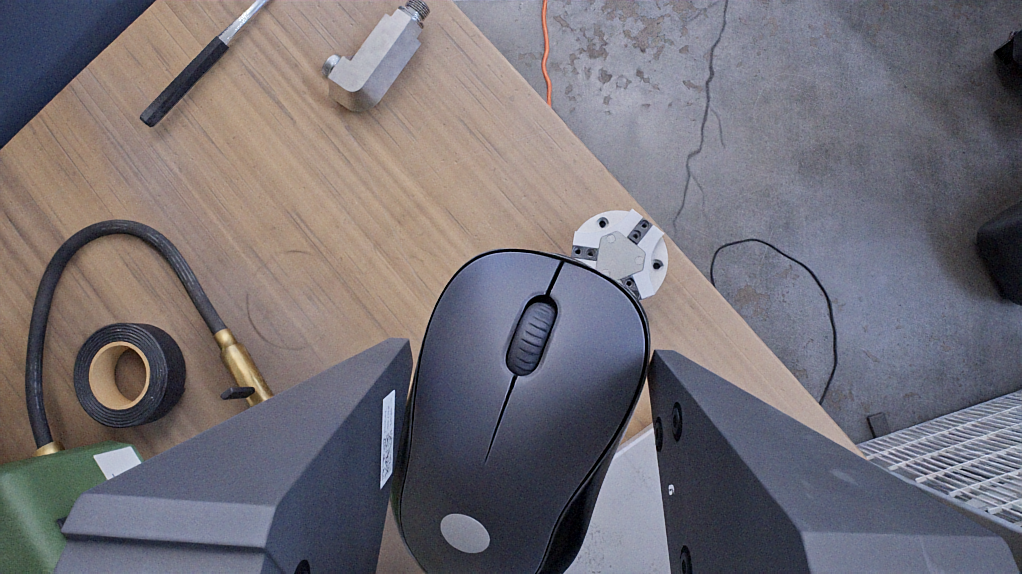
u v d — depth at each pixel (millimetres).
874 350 1193
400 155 379
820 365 1202
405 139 379
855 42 1229
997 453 904
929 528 76
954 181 1194
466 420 151
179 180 394
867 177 1212
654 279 324
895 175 1207
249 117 391
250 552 74
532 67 1296
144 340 368
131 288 393
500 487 149
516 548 153
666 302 358
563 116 1283
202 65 385
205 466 86
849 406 1192
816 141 1227
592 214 365
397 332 373
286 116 388
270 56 392
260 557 74
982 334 1173
